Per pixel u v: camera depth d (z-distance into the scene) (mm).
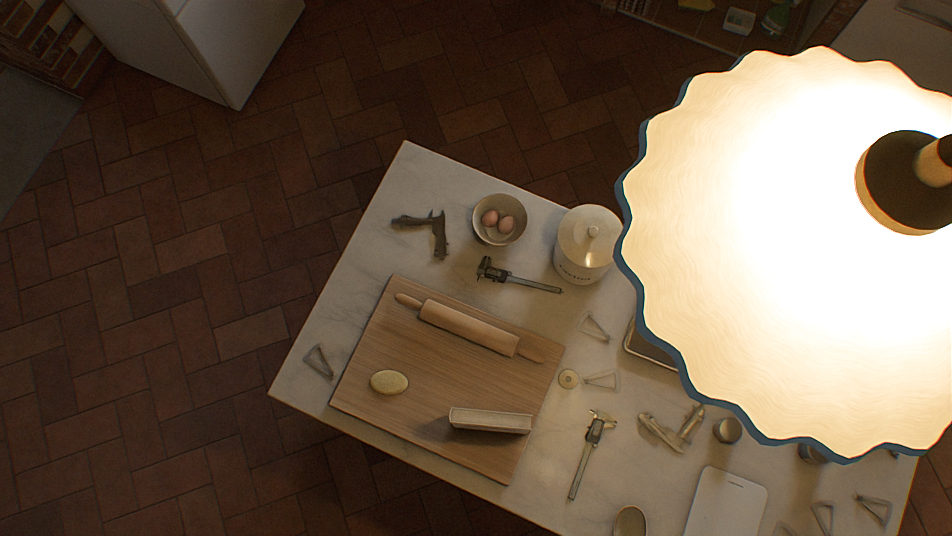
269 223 2813
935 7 2286
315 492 2522
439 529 2488
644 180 611
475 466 1668
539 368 1736
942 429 564
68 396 2613
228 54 2658
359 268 1825
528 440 1704
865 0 2404
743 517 1638
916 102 580
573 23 3087
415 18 3091
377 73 3010
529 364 1738
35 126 2934
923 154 464
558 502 1663
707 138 592
